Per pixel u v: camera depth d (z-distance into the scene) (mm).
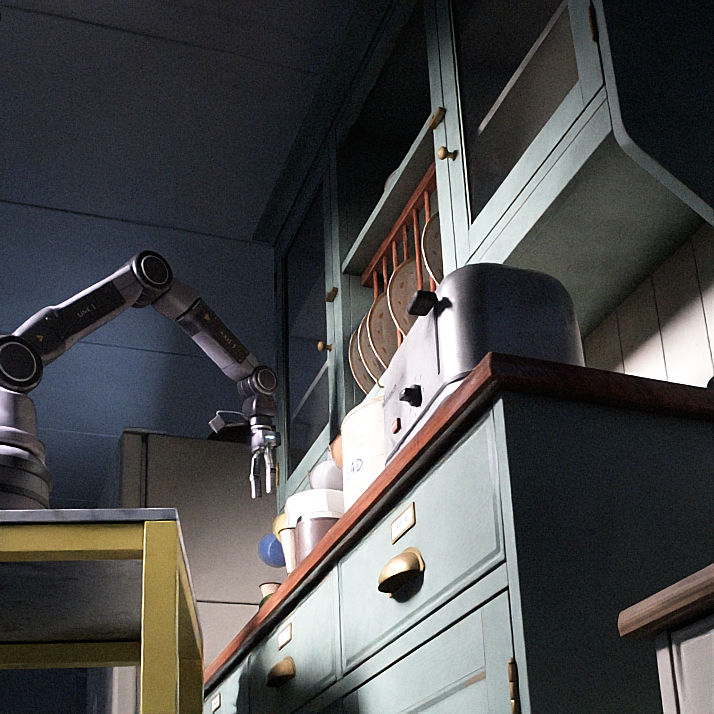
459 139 1642
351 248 2123
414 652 1160
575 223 1475
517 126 1636
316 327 2601
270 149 2785
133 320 3517
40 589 1514
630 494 1030
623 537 1011
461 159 1630
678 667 832
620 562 1001
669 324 1560
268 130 2715
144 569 1277
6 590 1507
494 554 1002
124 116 2618
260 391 1999
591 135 1268
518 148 1685
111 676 2383
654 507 1038
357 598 1342
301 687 1542
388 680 1226
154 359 3755
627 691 961
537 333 1168
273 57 2478
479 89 1793
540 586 957
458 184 1633
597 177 1382
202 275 3309
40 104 2548
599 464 1026
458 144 1644
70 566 1432
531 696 920
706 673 799
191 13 2328
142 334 3604
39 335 1658
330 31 2415
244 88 2556
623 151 1335
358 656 1333
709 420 1101
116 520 1291
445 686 1080
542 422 1013
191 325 1938
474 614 1029
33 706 6785
